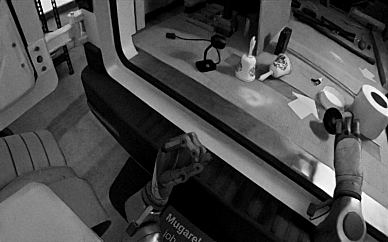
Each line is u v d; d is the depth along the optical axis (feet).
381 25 5.192
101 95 2.284
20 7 1.445
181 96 1.998
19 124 4.029
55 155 0.705
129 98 2.285
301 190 1.656
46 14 7.524
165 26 2.950
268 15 2.561
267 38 2.815
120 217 3.168
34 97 1.963
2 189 0.476
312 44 3.257
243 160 1.870
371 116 1.799
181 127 2.082
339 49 3.397
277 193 1.708
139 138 2.032
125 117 2.107
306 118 2.007
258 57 2.649
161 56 2.419
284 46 2.658
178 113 2.151
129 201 1.529
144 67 2.257
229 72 2.346
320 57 2.979
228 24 2.782
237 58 2.582
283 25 3.497
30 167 0.598
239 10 3.576
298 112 2.043
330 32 3.935
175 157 1.454
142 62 2.315
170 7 3.498
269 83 2.322
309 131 1.894
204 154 1.254
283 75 2.455
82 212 0.551
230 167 1.860
